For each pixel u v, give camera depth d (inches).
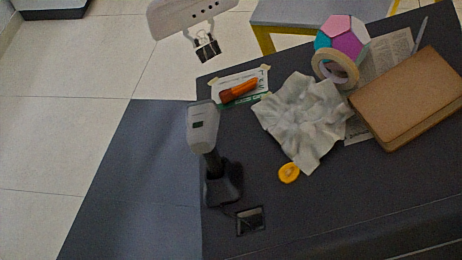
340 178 78.17
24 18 181.87
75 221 142.53
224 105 88.68
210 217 80.54
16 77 171.59
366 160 78.38
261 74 89.57
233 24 158.76
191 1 75.61
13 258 142.23
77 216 143.06
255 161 82.79
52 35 175.89
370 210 74.98
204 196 81.23
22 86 169.15
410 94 79.38
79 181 147.83
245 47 153.93
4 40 177.83
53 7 175.31
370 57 85.81
